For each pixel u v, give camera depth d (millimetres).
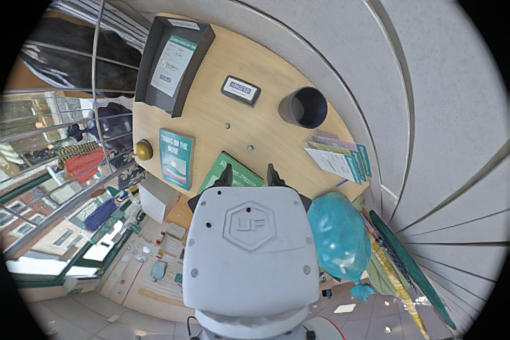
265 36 92
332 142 174
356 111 131
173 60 114
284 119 198
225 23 77
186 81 140
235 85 120
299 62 124
